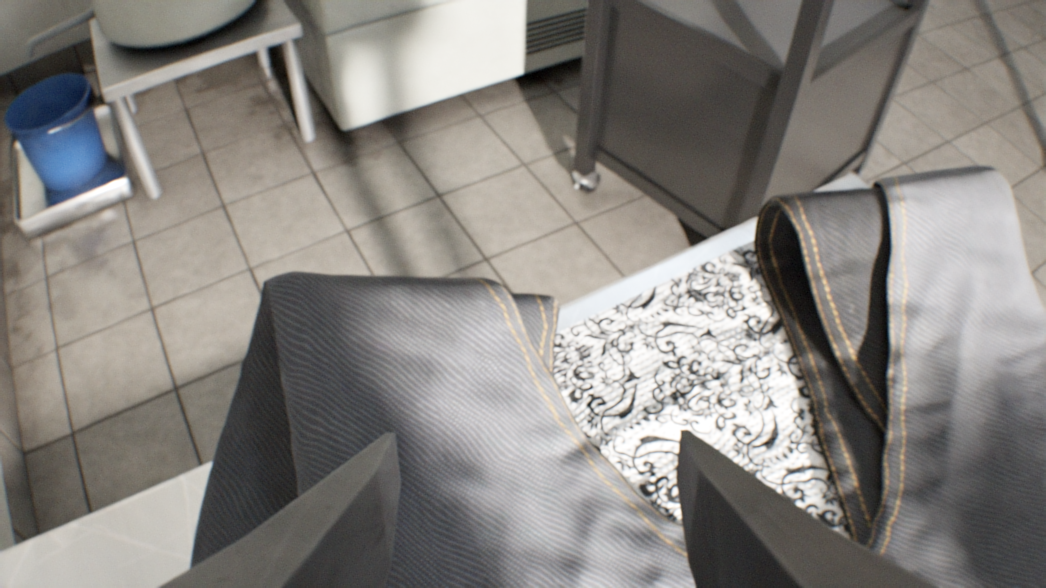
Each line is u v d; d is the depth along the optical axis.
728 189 1.255
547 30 1.705
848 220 0.254
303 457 0.194
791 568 0.079
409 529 0.187
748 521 0.091
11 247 1.424
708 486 0.103
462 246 1.461
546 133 1.702
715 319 0.267
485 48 1.649
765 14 1.197
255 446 0.216
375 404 0.206
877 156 1.706
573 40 1.769
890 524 0.208
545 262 1.440
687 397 0.244
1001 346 0.239
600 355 0.255
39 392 1.194
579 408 0.241
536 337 0.237
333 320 0.213
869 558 0.080
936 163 1.704
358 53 1.484
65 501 1.063
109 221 1.481
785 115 1.054
